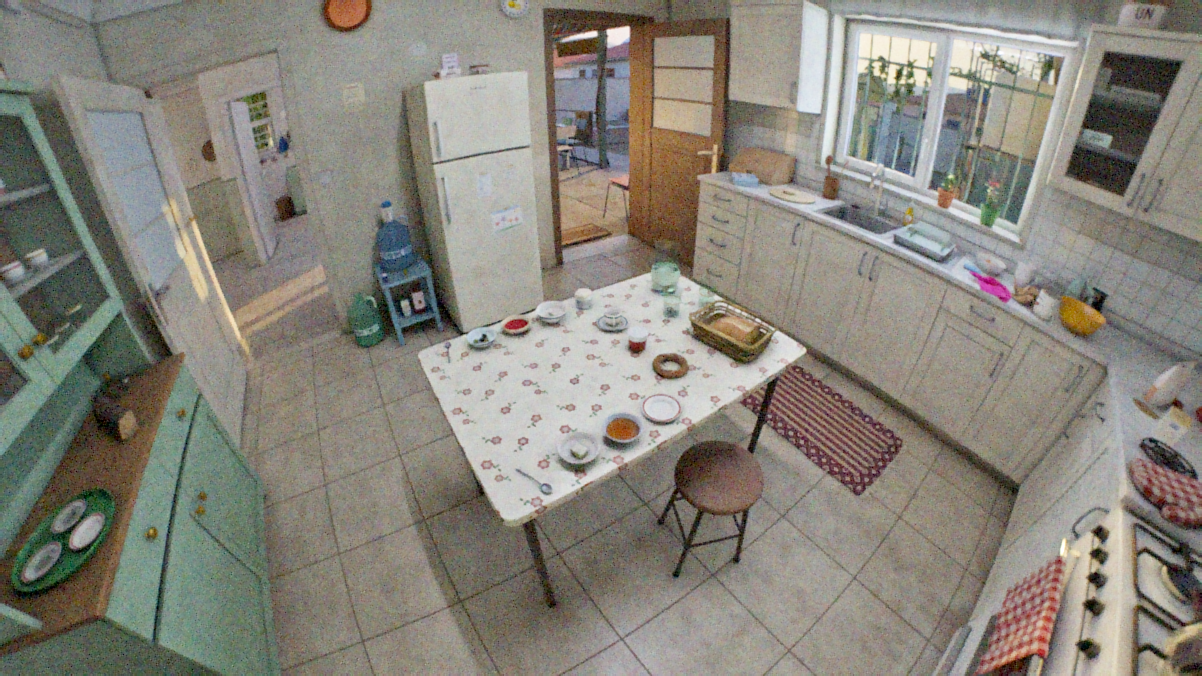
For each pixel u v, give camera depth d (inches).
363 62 79.84
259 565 46.92
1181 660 9.21
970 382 61.61
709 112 110.04
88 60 38.60
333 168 88.92
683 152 124.51
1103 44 28.97
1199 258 30.28
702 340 54.11
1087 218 45.28
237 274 157.83
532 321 59.09
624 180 172.18
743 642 46.03
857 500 63.37
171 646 21.51
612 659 45.54
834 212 88.18
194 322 67.24
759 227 97.99
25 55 25.39
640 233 160.28
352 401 87.77
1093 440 33.07
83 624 15.04
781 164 99.92
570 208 197.21
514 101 84.01
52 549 17.96
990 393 58.01
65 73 33.31
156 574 24.39
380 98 87.12
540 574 45.42
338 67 76.96
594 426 42.53
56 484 23.71
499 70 100.33
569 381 48.40
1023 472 53.19
